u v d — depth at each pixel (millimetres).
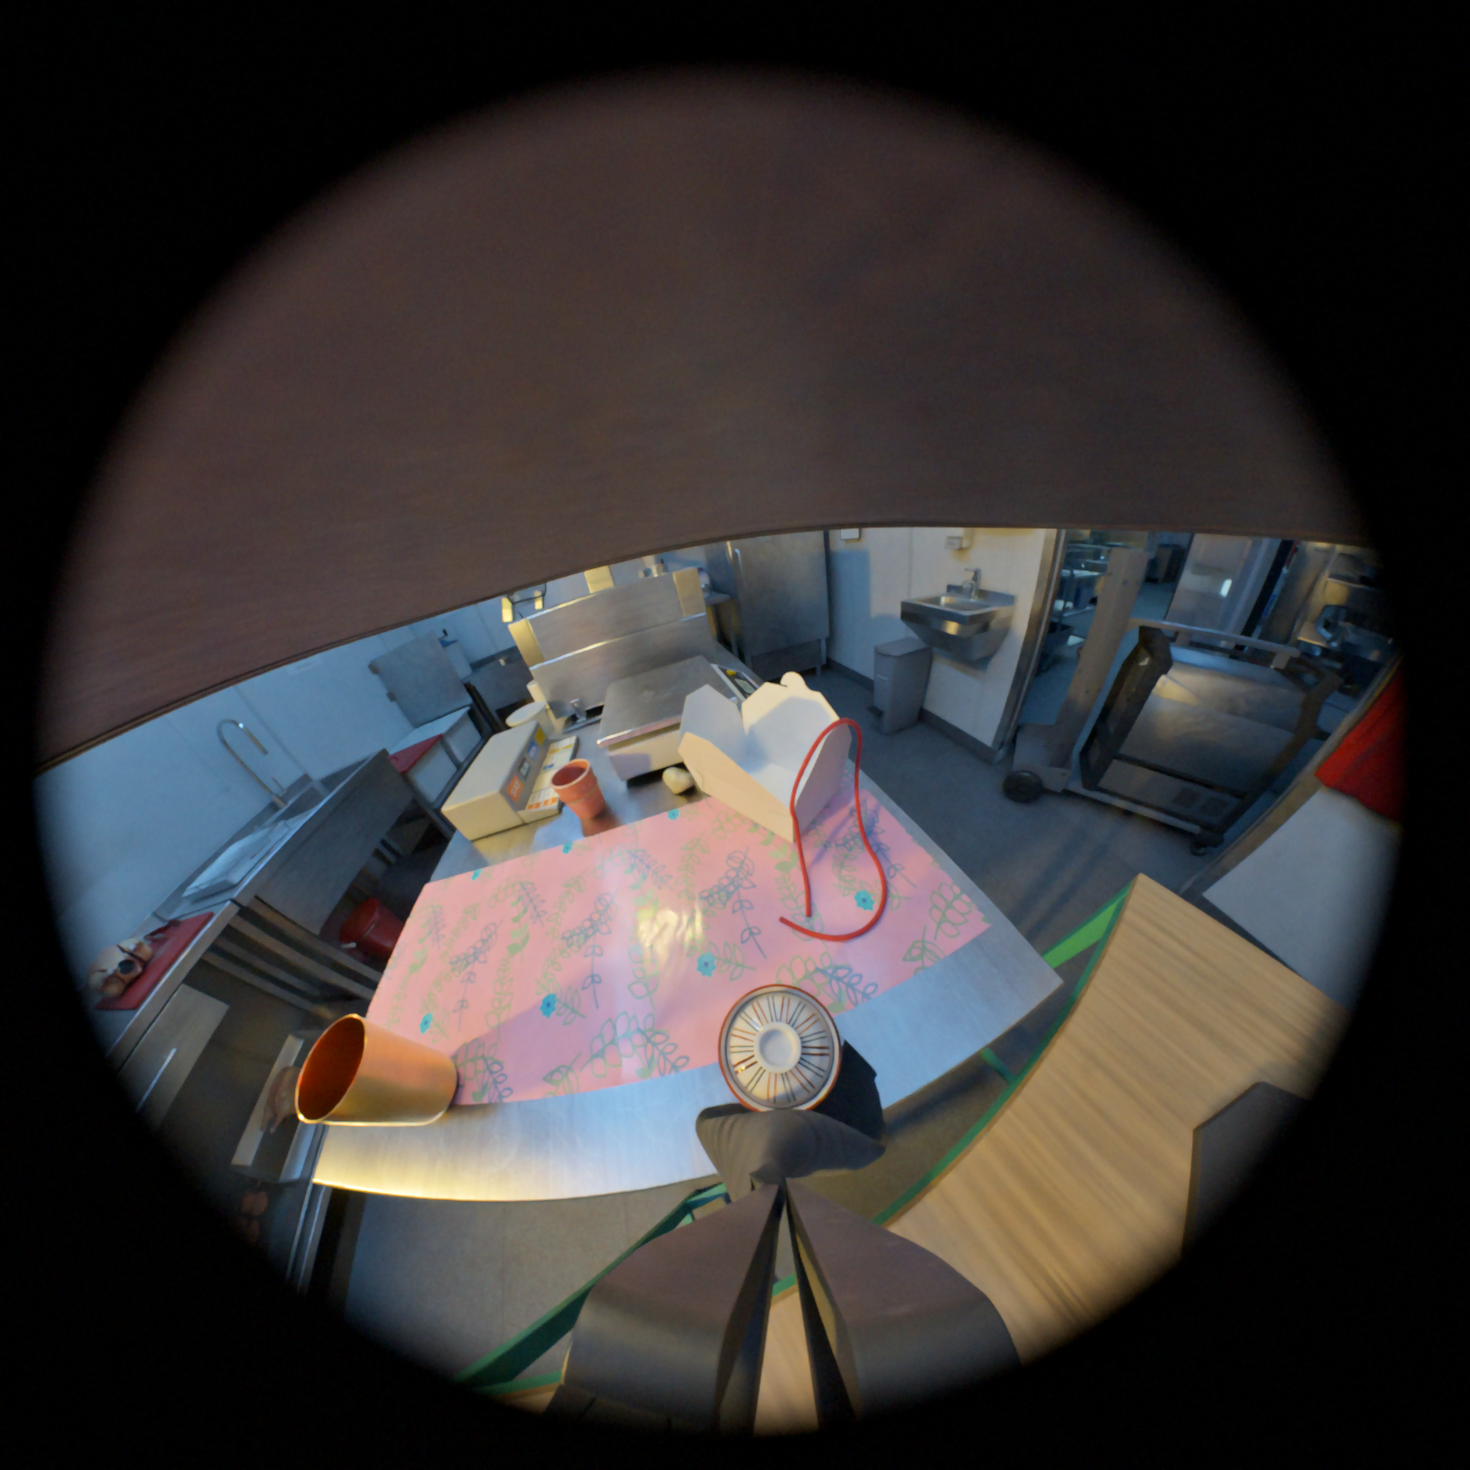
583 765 470
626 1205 446
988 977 190
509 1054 204
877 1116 140
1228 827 569
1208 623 1304
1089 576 1644
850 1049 179
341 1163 104
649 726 472
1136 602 3228
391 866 1446
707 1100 170
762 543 1976
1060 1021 169
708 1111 163
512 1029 223
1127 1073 108
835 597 2415
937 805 1346
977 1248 71
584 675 768
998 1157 108
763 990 188
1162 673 648
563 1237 373
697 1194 449
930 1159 428
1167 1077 91
